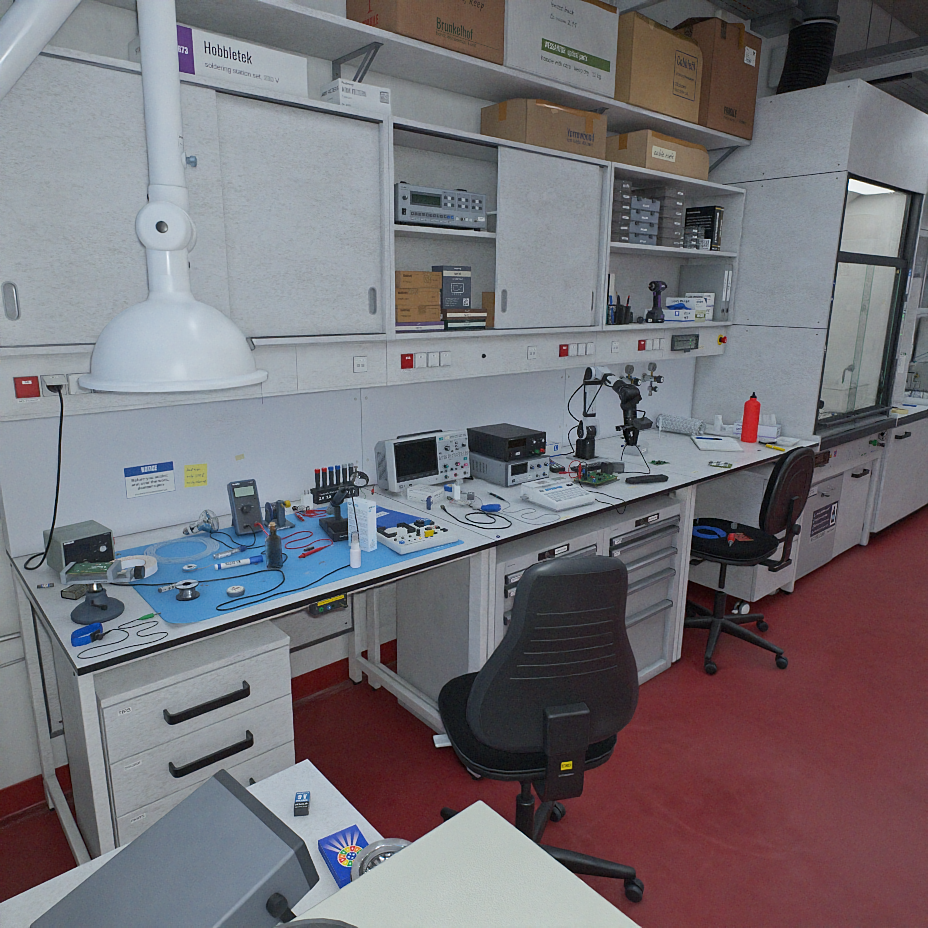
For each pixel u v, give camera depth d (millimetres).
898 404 5075
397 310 2548
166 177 1548
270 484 2502
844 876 2044
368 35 2222
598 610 1503
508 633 1518
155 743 1613
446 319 2707
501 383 3171
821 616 3699
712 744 2636
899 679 3100
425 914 574
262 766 1819
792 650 3341
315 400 2559
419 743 2621
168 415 2221
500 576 2288
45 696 2174
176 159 1553
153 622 1634
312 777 1340
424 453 2700
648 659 3071
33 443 1987
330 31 2192
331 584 1857
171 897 928
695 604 3576
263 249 2138
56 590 1800
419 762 2515
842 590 4028
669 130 3465
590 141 2971
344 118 2234
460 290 2752
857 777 2465
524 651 1524
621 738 2665
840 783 2434
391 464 2620
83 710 1487
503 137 2834
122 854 1002
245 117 2030
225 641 1772
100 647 1518
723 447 3528
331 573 1920
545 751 1575
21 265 1721
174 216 1467
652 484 2868
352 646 2958
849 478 4377
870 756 2579
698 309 3808
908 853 2132
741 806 2319
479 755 1690
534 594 1462
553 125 2821
